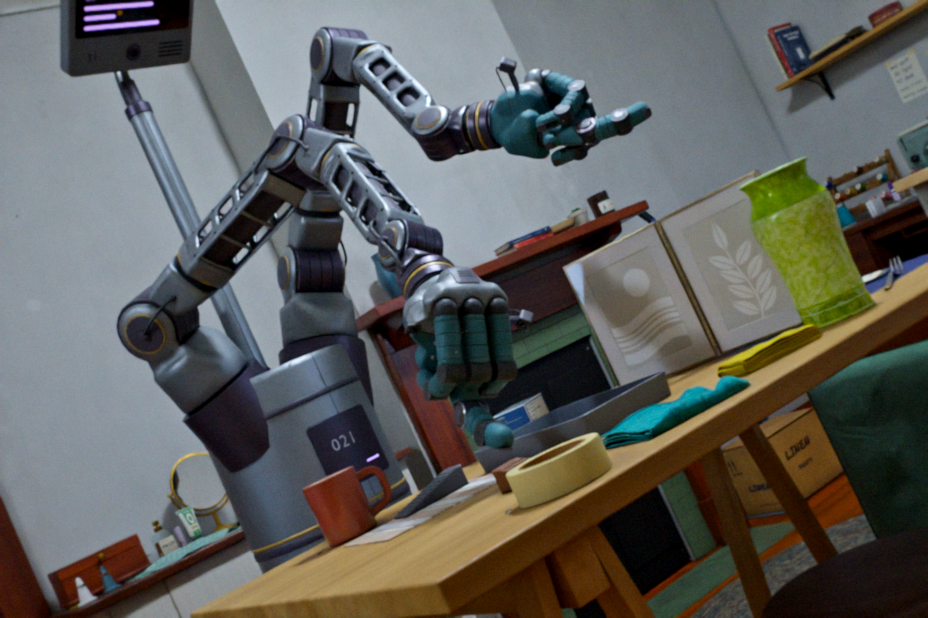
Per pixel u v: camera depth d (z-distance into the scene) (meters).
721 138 4.585
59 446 2.908
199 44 3.335
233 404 2.033
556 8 4.307
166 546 2.864
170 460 3.046
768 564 3.077
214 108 3.401
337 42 2.099
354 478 1.512
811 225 1.405
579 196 3.661
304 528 2.046
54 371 2.955
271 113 3.150
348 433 2.098
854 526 3.066
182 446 3.074
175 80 3.381
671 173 4.375
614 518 3.371
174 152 3.312
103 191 3.165
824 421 2.193
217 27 3.206
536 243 3.248
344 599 1.059
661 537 3.442
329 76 2.139
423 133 1.812
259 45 3.194
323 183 1.796
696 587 3.177
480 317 1.349
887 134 4.371
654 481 1.040
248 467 2.070
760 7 4.636
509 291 3.353
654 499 3.478
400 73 1.941
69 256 3.062
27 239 3.017
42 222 3.051
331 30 2.128
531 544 0.951
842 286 1.410
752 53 4.745
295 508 2.048
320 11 3.337
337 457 2.070
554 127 1.683
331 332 2.238
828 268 1.410
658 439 1.111
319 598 1.112
